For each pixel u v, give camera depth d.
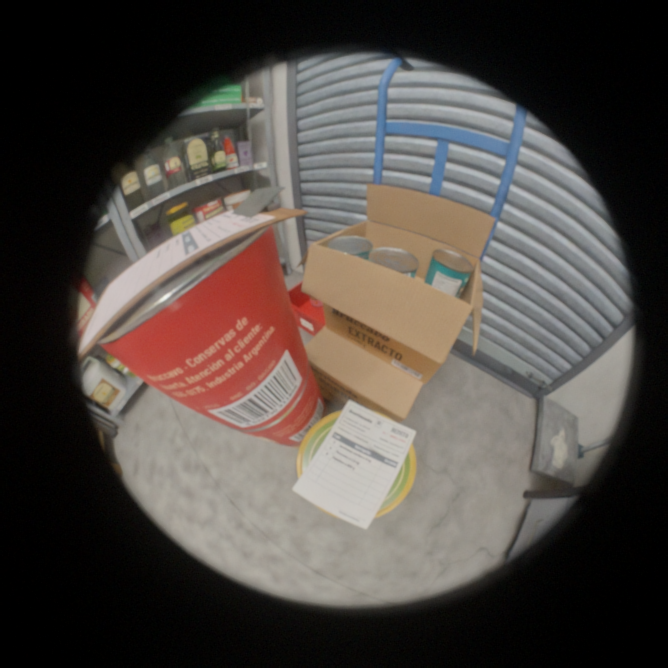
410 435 0.301
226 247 0.105
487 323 0.709
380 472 0.256
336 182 0.681
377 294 0.308
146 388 0.631
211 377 0.118
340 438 0.297
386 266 0.314
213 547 0.227
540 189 0.259
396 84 0.230
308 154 0.613
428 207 0.343
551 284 0.412
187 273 0.084
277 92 0.363
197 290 0.081
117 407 0.391
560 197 0.224
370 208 0.431
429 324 0.278
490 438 0.608
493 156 0.293
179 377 0.096
